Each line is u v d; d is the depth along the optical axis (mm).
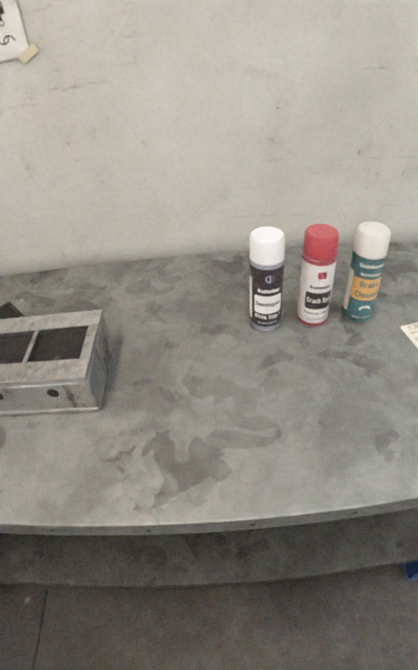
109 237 992
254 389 682
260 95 767
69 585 977
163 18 656
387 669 946
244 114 795
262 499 533
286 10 650
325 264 680
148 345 785
